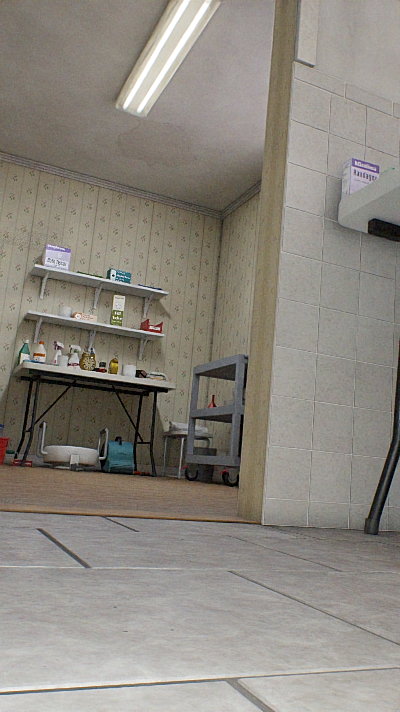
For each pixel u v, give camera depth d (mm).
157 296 5365
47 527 899
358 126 1521
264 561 748
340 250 1446
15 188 5087
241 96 4009
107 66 3823
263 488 1290
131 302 5381
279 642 395
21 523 920
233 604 494
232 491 3060
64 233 5211
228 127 4386
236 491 3111
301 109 1453
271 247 1425
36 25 3513
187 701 284
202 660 344
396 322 1489
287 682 319
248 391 1420
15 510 1076
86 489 2033
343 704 295
